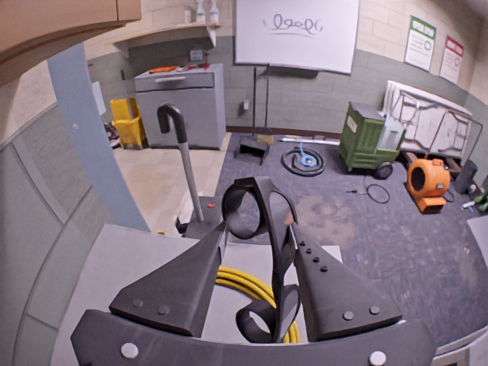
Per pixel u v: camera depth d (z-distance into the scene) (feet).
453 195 5.374
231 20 5.809
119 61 6.718
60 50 0.408
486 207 4.283
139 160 7.085
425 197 4.902
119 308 0.192
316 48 6.151
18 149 0.561
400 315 0.167
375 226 4.783
